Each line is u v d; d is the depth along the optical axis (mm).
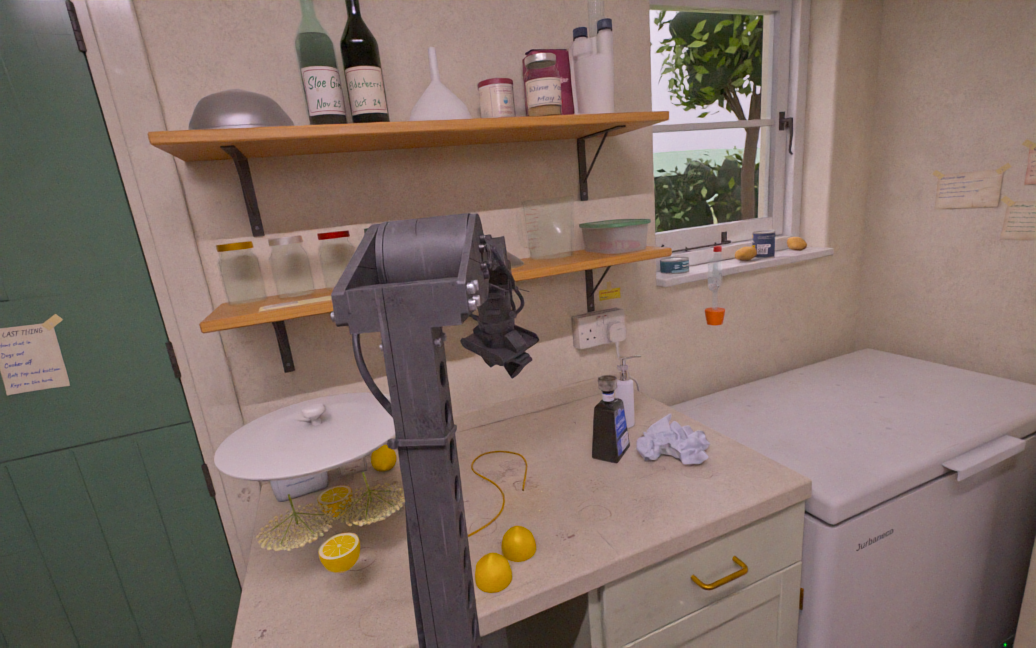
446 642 334
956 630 1226
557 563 769
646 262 1386
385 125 854
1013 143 1308
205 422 1026
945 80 1418
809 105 1608
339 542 716
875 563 1018
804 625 1034
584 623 833
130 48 860
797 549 954
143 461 1013
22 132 844
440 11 1053
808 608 1016
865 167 1640
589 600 800
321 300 895
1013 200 1329
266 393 1076
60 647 1025
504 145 1166
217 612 1132
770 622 981
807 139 1636
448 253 349
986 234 1396
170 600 1088
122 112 873
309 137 816
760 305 1586
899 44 1506
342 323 297
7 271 873
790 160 1659
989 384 1318
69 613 1018
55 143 863
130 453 1002
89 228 904
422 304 292
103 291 931
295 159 1007
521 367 823
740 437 1182
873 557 1010
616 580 787
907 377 1414
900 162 1563
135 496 1021
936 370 1440
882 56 1554
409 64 1052
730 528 850
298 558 843
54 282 901
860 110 1579
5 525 947
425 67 1065
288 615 722
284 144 855
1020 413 1157
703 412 1331
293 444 679
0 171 843
